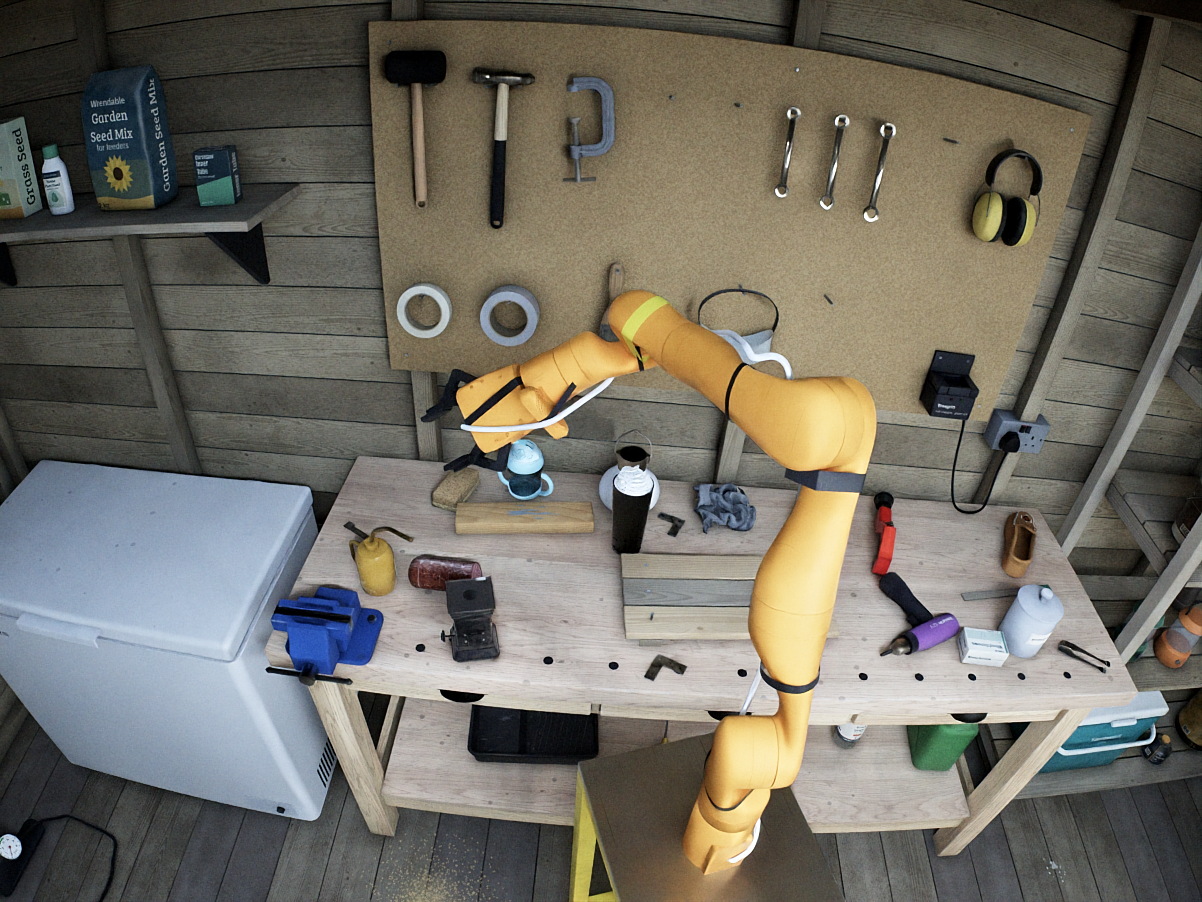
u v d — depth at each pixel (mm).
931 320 1440
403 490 1631
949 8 1111
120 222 1132
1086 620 1437
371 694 2186
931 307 1422
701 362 789
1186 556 1288
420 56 1111
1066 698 1269
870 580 1509
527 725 1857
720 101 1197
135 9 1109
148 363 1575
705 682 1271
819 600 726
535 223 1351
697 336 816
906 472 1769
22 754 1766
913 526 1666
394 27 1120
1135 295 1430
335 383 1660
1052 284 1435
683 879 964
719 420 1695
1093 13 1072
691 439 1730
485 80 1150
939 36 1145
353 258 1466
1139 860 1777
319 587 1280
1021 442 1631
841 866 1827
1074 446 1699
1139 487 1603
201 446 1793
